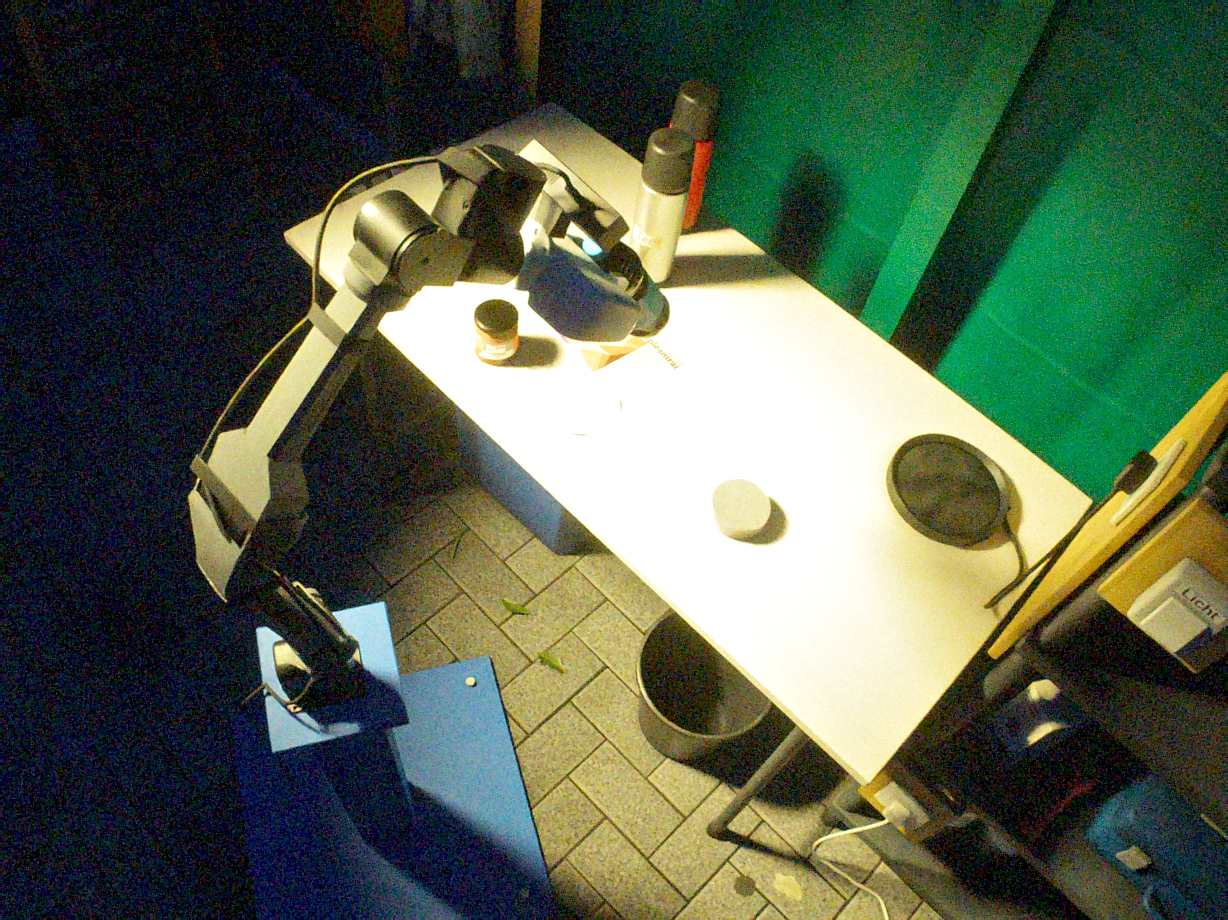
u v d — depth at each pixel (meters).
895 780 1.450
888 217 1.566
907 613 1.217
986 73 1.194
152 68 2.224
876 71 1.417
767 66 1.548
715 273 1.541
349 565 2.003
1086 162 1.256
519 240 0.773
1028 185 1.362
